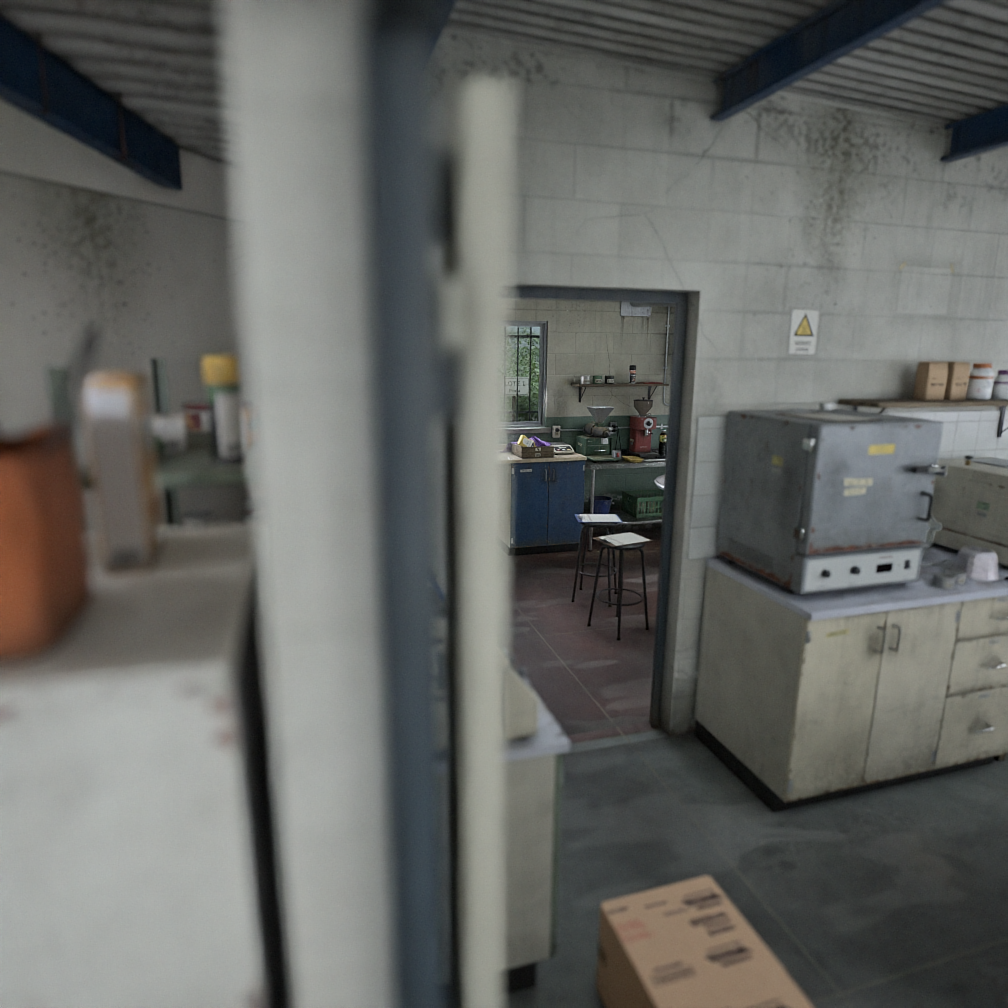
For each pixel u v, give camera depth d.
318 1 0.462
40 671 0.637
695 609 3.124
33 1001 0.670
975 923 2.166
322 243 0.496
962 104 2.754
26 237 1.979
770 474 2.652
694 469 2.959
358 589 0.560
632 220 2.641
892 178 2.930
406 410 0.505
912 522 2.596
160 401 2.027
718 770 2.974
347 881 0.616
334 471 0.534
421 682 0.556
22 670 0.639
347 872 0.614
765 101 2.690
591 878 2.358
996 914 2.200
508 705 1.748
